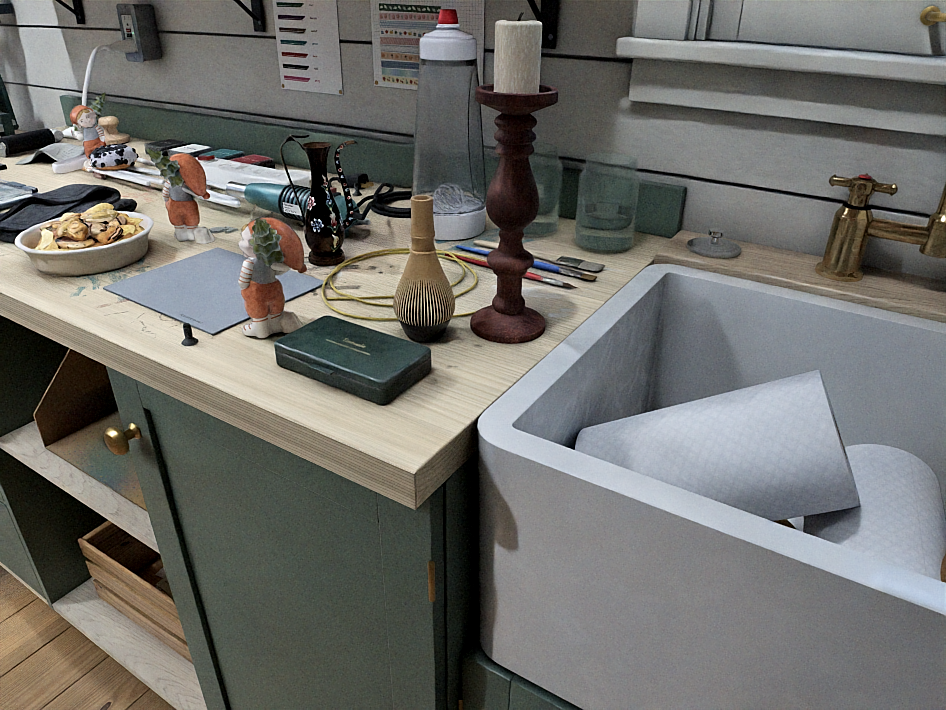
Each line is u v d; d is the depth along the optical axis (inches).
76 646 54.80
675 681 20.67
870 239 32.48
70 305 28.89
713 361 33.53
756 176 34.16
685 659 20.05
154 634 51.00
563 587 21.60
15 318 30.36
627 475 19.36
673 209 36.32
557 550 21.04
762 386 24.28
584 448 26.28
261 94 50.10
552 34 36.44
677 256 33.67
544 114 38.93
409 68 42.37
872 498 23.89
